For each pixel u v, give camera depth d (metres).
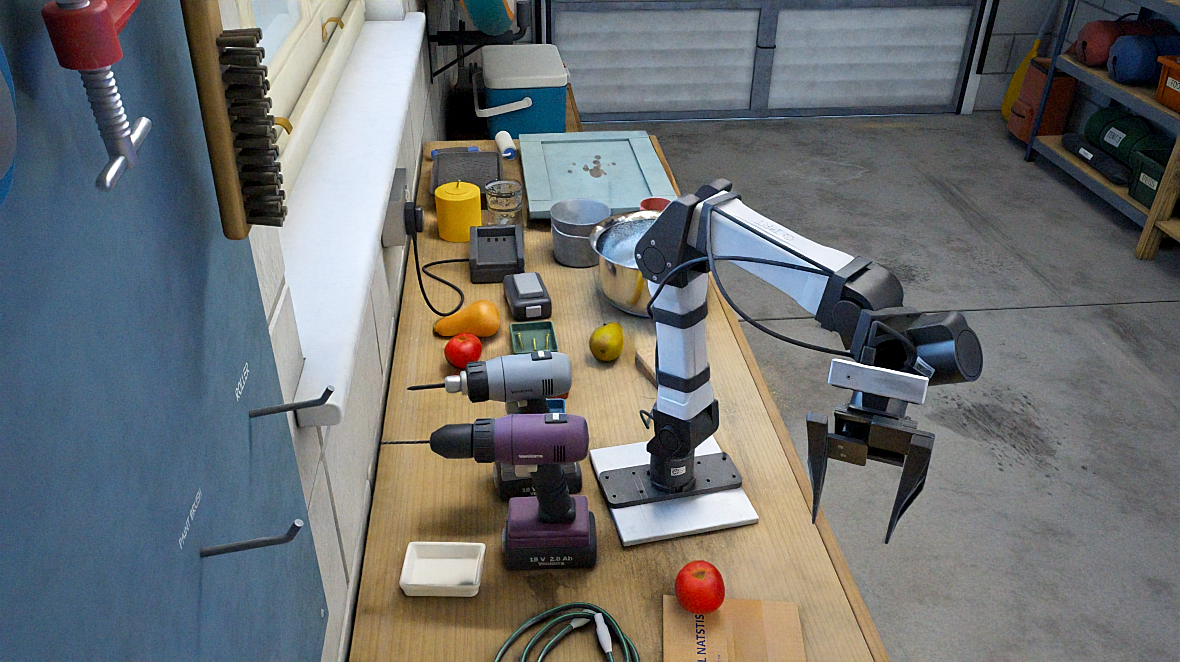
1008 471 2.698
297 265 1.113
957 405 2.969
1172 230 3.670
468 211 1.947
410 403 1.492
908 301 3.530
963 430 2.860
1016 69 5.317
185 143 0.567
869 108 5.305
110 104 0.380
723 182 1.086
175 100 0.553
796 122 5.230
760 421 1.464
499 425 1.096
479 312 1.623
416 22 2.106
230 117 0.554
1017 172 4.642
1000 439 2.824
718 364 1.599
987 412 2.939
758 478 1.349
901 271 3.735
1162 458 2.757
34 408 0.374
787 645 1.091
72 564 0.399
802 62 5.150
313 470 0.961
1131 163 4.286
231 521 0.624
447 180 2.201
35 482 0.372
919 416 2.917
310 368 0.929
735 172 4.594
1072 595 2.302
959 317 0.924
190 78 0.582
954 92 5.331
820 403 2.969
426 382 1.542
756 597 1.158
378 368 1.463
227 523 0.615
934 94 5.336
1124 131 4.349
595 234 1.741
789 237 1.012
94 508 0.423
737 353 1.629
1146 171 3.954
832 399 2.988
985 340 3.302
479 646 1.090
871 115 5.348
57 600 0.385
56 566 0.386
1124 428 2.878
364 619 1.121
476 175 2.225
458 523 1.262
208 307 0.597
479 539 1.237
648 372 1.547
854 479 2.660
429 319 1.713
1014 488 2.636
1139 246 3.839
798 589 1.170
